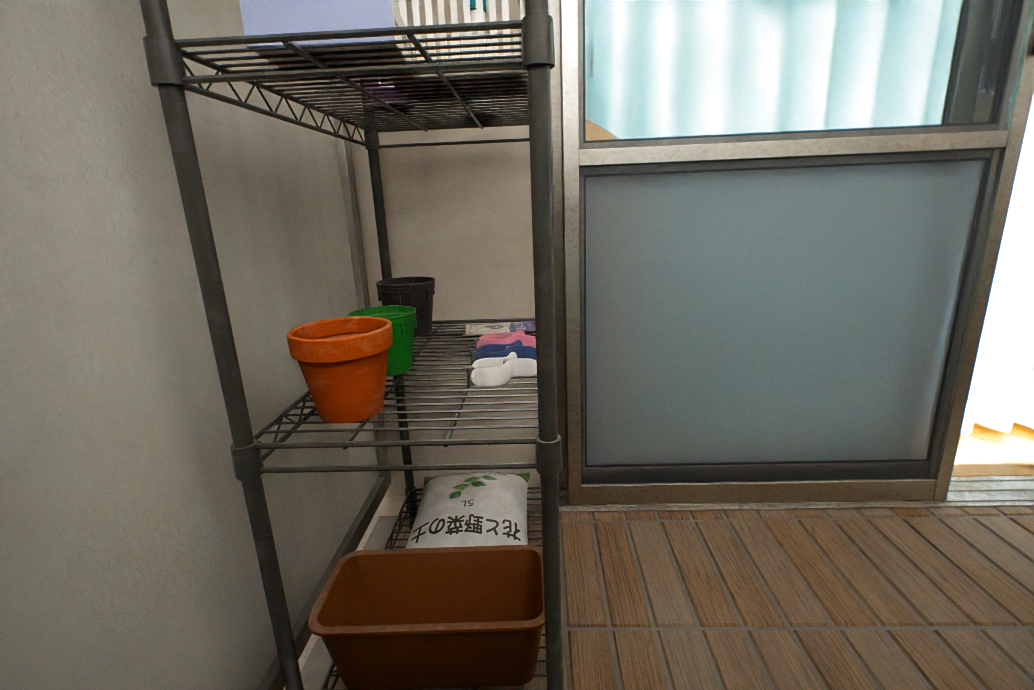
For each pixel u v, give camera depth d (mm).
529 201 1003
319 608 640
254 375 655
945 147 960
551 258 444
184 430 525
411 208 1015
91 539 415
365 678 646
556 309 1150
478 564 737
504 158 983
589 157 987
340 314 941
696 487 1174
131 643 451
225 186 606
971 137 954
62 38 402
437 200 1009
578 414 1134
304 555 776
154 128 496
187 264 537
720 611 889
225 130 609
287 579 723
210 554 560
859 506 1163
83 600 406
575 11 919
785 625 858
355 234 991
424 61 496
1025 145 1238
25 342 366
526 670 642
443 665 637
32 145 375
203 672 544
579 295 1061
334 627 610
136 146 473
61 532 389
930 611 871
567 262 1043
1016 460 1330
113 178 446
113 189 446
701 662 793
